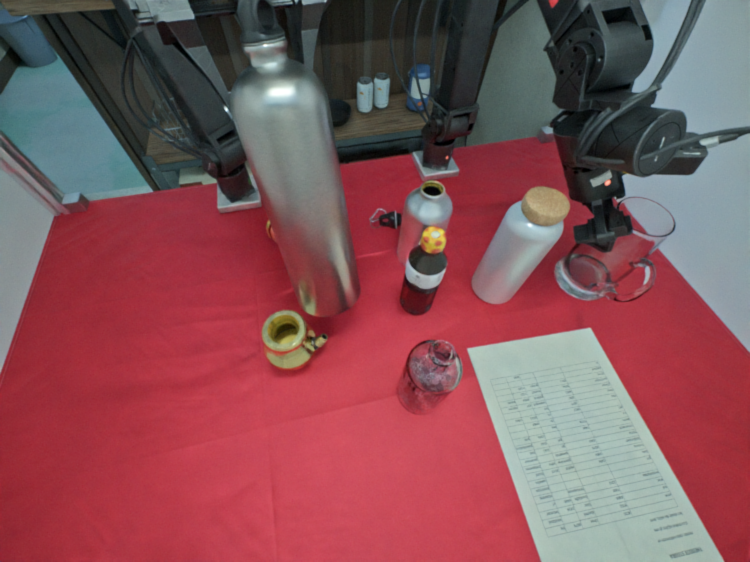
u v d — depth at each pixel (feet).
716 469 1.445
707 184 1.774
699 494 1.395
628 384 1.634
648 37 1.083
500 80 4.566
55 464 1.415
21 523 1.307
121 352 1.679
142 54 1.613
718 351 1.732
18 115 6.697
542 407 1.569
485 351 1.711
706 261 1.846
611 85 1.143
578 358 1.699
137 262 1.970
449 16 4.335
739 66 1.563
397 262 2.000
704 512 1.362
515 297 1.885
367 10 4.068
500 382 1.628
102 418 1.514
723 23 1.590
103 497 1.356
